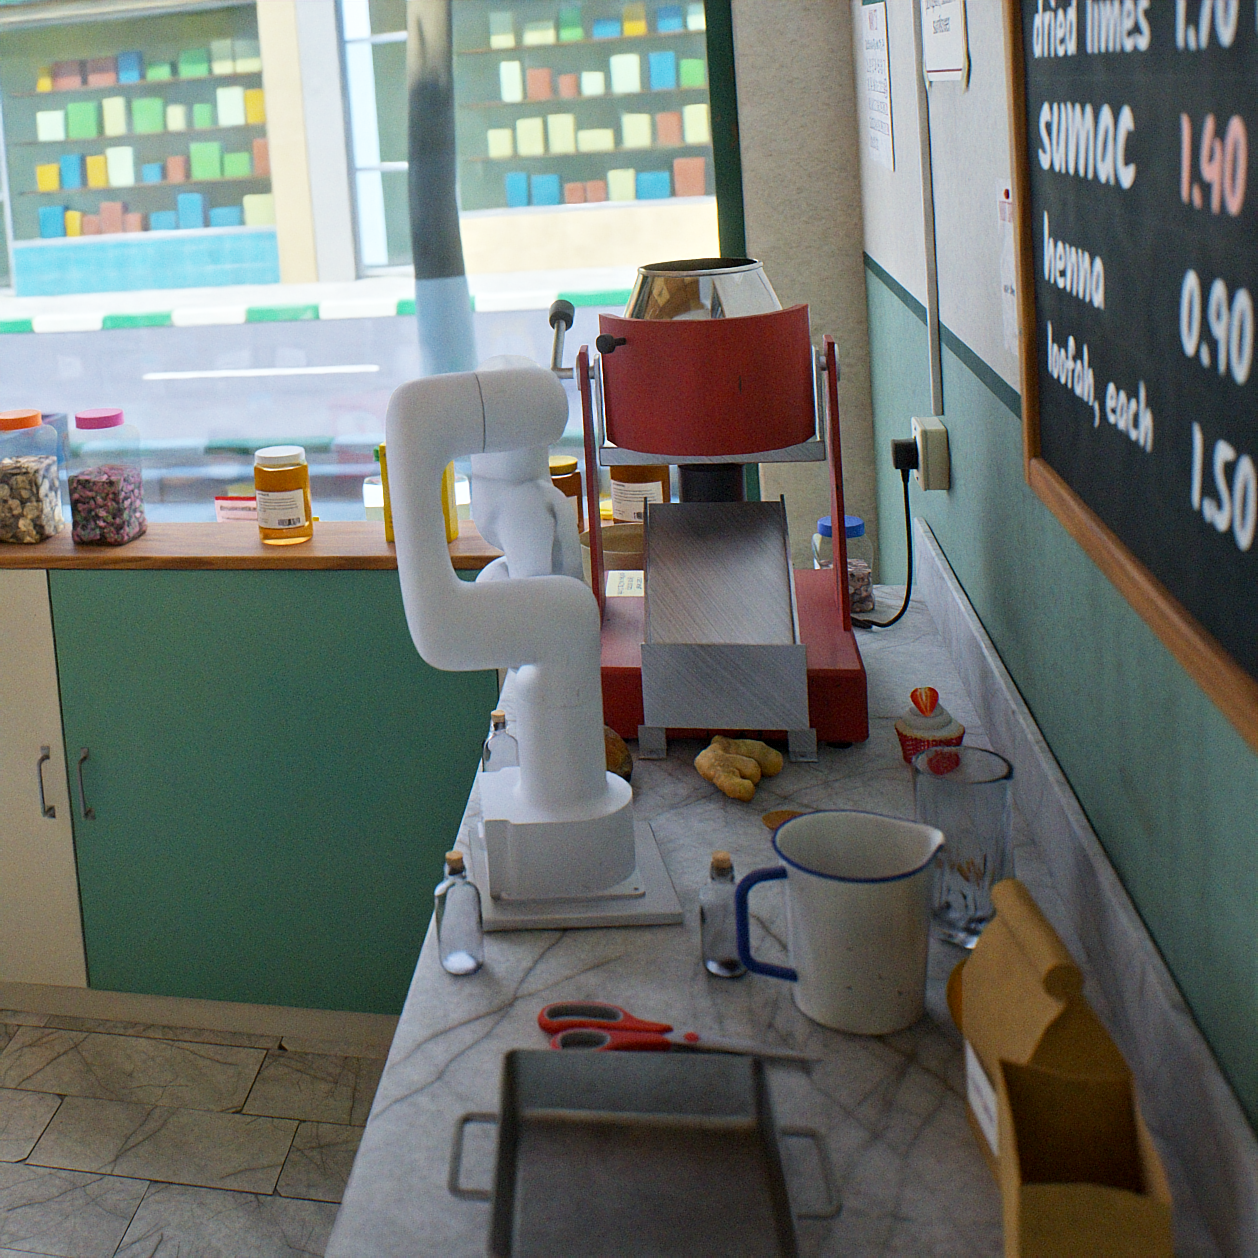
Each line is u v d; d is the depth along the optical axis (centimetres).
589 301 1146.6
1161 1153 100.8
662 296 181.0
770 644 158.0
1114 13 103.2
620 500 243.6
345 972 255.8
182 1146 236.2
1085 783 129.6
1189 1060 96.4
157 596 259.3
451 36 637.3
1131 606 112.6
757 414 175.2
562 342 198.2
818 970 118.6
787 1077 113.5
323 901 255.8
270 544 258.8
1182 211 91.4
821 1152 98.5
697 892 141.8
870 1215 98.3
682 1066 109.2
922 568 213.9
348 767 252.4
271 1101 245.6
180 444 715.7
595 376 188.8
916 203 211.2
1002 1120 84.6
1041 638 144.9
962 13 165.4
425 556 142.6
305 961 257.7
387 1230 101.4
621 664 175.3
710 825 154.6
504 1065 110.1
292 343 1091.1
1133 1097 83.1
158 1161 233.0
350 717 251.5
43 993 275.8
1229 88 81.9
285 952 258.5
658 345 177.5
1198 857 98.6
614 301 1141.4
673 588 174.7
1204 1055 95.5
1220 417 86.5
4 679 268.9
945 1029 117.2
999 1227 95.9
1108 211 108.0
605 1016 123.0
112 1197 225.6
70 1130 242.3
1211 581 89.5
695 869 146.0
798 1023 120.1
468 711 245.8
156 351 1108.6
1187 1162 97.4
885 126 236.6
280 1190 224.2
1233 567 85.5
